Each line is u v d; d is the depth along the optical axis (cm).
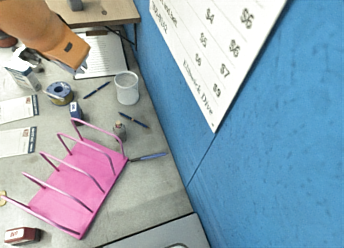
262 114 24.3
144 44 72.3
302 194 21.4
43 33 37.8
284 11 18.4
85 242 53.4
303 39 17.6
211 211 47.2
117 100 79.6
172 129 62.8
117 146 69.1
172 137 64.9
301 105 19.2
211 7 28.1
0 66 83.1
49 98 77.0
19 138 66.9
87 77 84.1
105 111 76.3
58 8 65.7
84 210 55.8
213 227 48.3
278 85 21.1
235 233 38.1
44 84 80.3
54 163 63.8
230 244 41.4
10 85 78.5
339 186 17.5
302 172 20.8
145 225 56.9
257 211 29.8
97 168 62.4
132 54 95.0
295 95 19.5
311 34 16.8
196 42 34.4
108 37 99.3
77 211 55.5
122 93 73.6
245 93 26.4
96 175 61.2
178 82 48.6
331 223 19.0
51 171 62.4
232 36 25.3
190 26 35.1
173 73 50.5
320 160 18.6
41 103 75.4
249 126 27.1
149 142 71.1
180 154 60.7
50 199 56.5
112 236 54.7
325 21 15.6
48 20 37.0
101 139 69.9
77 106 67.4
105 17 65.6
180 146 58.8
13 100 74.6
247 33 22.7
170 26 43.7
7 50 88.4
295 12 17.7
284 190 23.7
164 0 43.6
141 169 65.5
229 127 31.8
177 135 59.2
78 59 43.8
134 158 67.3
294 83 19.3
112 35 100.4
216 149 37.7
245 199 32.2
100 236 54.5
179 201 61.3
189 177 57.4
